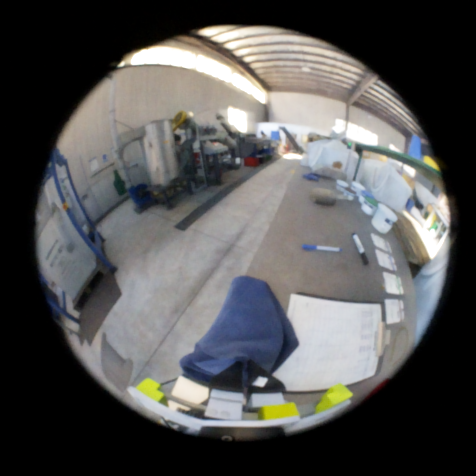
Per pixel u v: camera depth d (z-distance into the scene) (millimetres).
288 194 597
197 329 790
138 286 1026
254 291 242
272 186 2800
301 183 730
